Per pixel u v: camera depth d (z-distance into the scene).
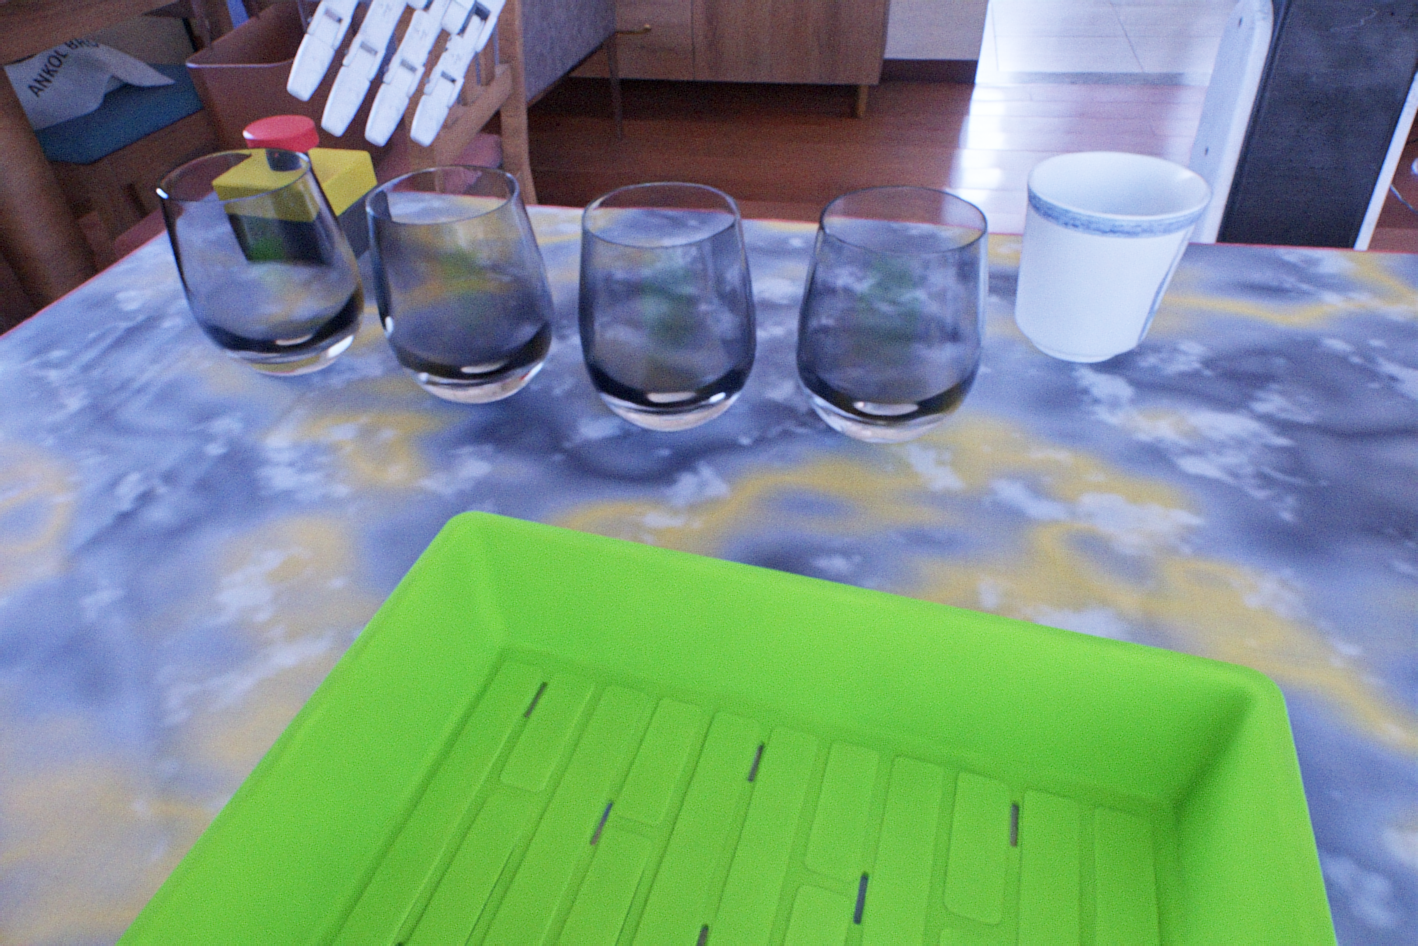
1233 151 0.784
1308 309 0.508
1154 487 0.400
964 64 3.013
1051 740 0.287
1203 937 0.244
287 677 0.337
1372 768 0.295
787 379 0.475
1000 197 2.345
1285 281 0.533
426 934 0.260
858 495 0.403
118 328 0.539
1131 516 0.387
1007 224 2.223
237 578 0.377
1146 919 0.257
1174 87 2.920
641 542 0.385
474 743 0.307
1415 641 0.332
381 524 0.399
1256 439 0.423
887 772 0.295
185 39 3.207
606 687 0.323
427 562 0.305
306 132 0.557
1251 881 0.232
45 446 0.452
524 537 0.316
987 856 0.272
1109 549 0.372
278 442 0.448
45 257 1.217
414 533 0.394
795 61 2.720
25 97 1.614
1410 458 0.409
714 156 2.635
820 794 0.289
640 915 0.263
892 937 0.255
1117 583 0.358
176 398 0.481
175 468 0.435
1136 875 0.266
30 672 0.344
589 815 0.286
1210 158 0.813
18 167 1.167
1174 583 0.357
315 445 0.445
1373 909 0.262
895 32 3.001
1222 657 0.329
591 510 0.401
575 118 2.924
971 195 2.362
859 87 2.768
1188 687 0.265
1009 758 0.295
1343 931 0.257
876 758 0.298
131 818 0.296
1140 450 0.420
